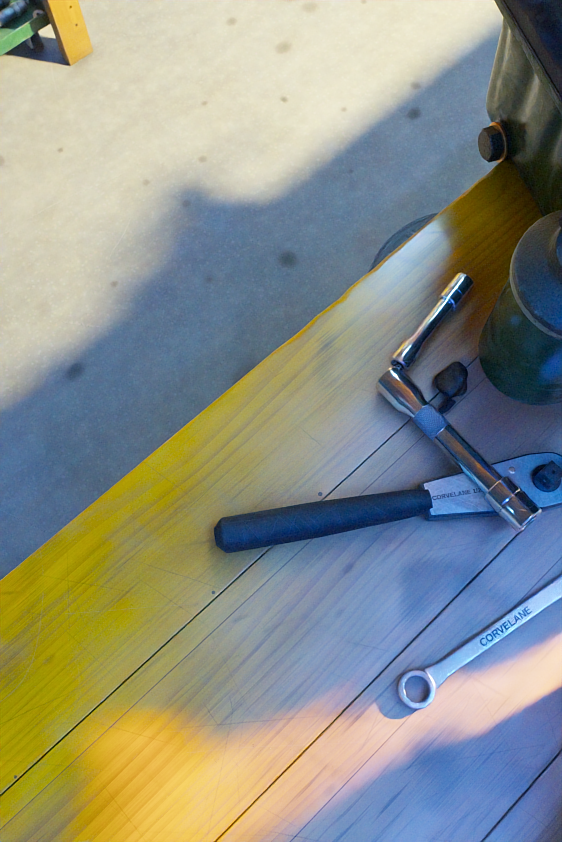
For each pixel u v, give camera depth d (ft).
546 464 1.689
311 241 5.352
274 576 1.669
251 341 5.081
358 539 1.696
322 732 1.573
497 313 1.567
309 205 5.459
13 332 5.122
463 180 5.522
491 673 1.593
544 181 1.871
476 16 6.079
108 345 5.081
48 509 4.689
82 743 1.554
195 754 1.544
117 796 1.519
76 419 4.896
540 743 1.545
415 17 6.081
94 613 1.644
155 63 5.939
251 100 5.801
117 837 1.493
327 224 5.400
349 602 1.648
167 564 1.680
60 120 5.751
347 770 1.531
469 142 5.641
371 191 5.496
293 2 6.151
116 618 1.640
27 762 1.542
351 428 1.788
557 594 1.630
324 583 1.663
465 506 1.664
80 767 1.538
